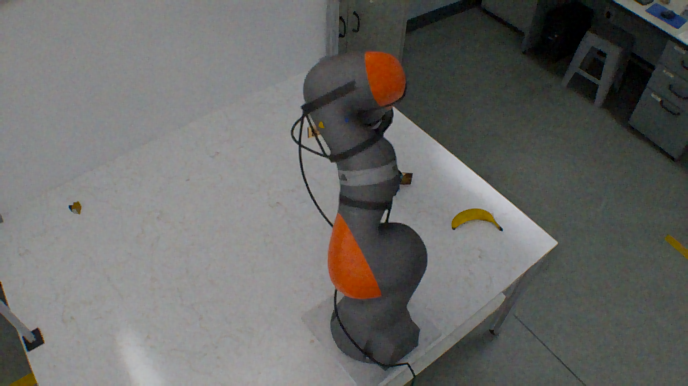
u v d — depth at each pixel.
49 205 1.794
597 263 2.525
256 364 1.444
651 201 2.808
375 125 1.309
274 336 1.504
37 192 1.807
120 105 1.827
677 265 2.516
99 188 1.855
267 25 2.036
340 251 1.167
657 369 2.138
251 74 2.148
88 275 1.610
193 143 2.019
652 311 2.339
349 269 1.163
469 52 3.696
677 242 2.615
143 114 1.921
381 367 1.427
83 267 1.629
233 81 2.110
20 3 1.359
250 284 1.616
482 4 4.035
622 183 2.894
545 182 2.881
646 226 2.686
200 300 1.572
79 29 1.542
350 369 1.427
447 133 3.120
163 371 1.415
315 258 1.688
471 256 1.706
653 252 2.572
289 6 2.043
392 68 1.089
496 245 1.737
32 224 1.734
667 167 2.995
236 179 1.901
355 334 1.392
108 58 1.677
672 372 2.125
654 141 3.065
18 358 2.090
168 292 1.585
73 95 1.673
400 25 3.029
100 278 1.605
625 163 3.004
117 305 1.545
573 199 2.803
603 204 2.784
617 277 2.469
